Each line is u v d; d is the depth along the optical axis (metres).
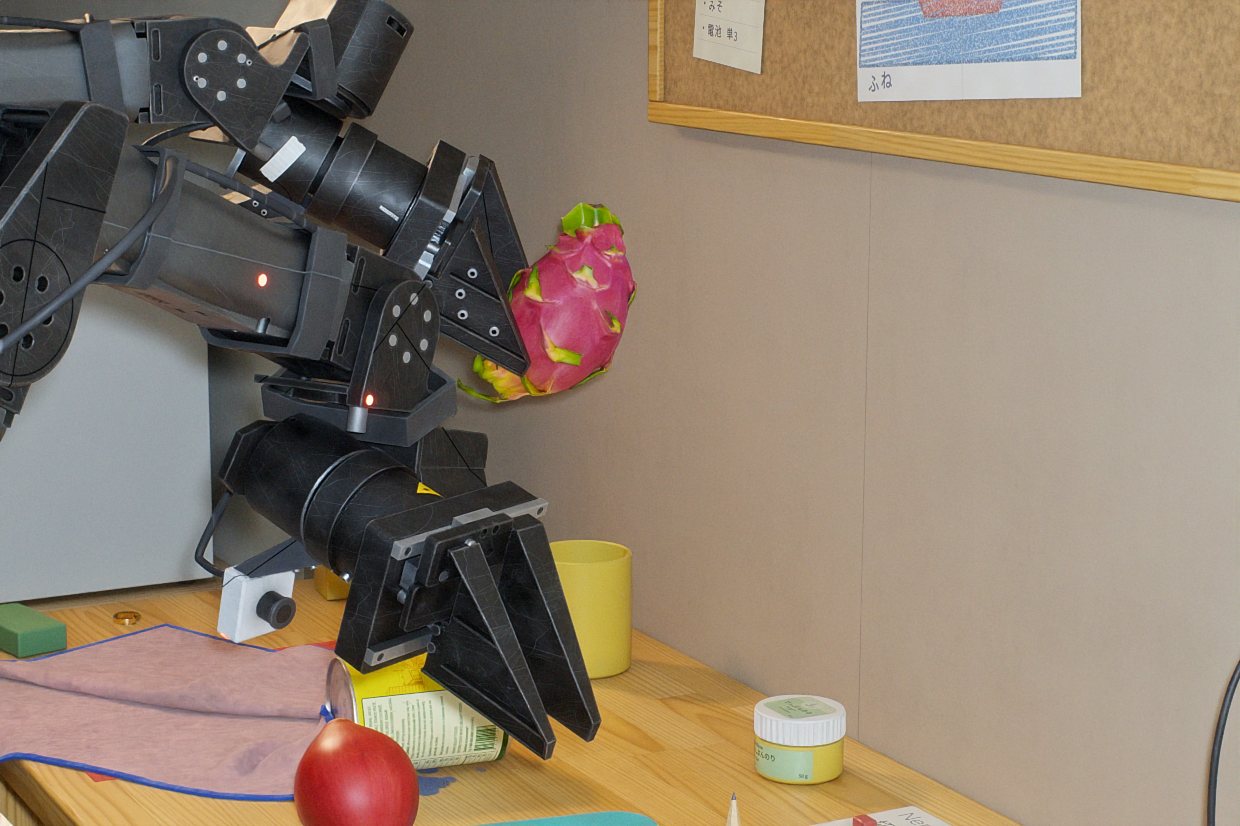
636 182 1.853
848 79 1.570
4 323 0.965
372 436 1.203
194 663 1.800
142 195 1.041
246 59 1.400
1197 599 1.339
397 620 1.134
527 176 2.014
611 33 1.868
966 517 1.520
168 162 1.029
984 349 1.489
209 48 1.385
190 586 2.648
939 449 1.539
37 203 0.973
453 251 1.533
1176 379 1.340
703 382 1.790
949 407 1.526
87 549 2.587
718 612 1.799
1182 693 1.357
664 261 1.826
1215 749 1.134
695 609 1.828
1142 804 1.395
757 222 1.706
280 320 1.128
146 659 1.813
